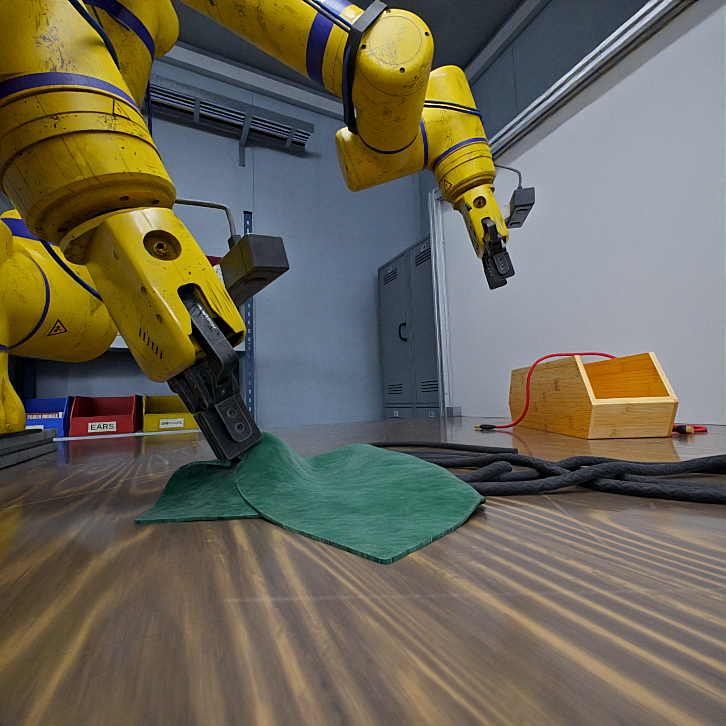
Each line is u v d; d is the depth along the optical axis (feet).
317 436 2.540
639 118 2.722
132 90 2.173
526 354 3.611
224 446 0.884
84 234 0.742
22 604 0.456
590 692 0.290
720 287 2.309
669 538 0.584
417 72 1.504
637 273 2.731
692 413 2.433
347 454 1.109
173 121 6.656
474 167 2.004
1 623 0.416
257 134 7.117
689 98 2.453
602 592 0.434
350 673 0.320
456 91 2.003
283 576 0.504
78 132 0.698
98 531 0.719
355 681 0.311
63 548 0.637
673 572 0.476
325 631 0.380
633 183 2.757
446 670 0.320
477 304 4.214
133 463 1.599
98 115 0.719
